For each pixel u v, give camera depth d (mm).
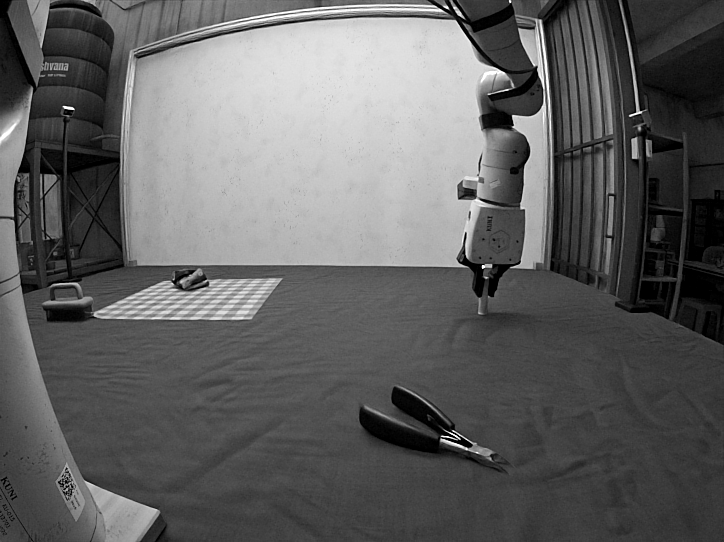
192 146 1106
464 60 997
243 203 1141
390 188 1108
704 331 2260
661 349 383
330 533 161
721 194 2860
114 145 1693
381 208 1125
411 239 1136
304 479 206
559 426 252
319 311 617
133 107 1079
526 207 1090
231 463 215
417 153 1077
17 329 88
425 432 236
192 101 1071
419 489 198
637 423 233
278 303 668
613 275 1073
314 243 1159
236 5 1487
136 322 516
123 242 1164
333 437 257
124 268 1142
